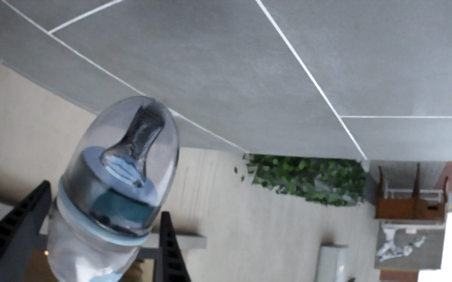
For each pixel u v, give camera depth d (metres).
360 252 4.832
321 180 1.454
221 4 0.216
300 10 0.214
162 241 0.137
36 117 0.554
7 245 0.075
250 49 0.275
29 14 0.231
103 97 0.482
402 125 0.414
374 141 0.505
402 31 0.219
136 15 0.236
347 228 3.766
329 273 2.555
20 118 0.507
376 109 0.372
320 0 0.201
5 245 0.074
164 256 0.126
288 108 0.408
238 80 0.344
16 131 0.495
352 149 0.574
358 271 4.781
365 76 0.296
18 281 0.078
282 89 0.352
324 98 0.361
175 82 0.372
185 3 0.217
